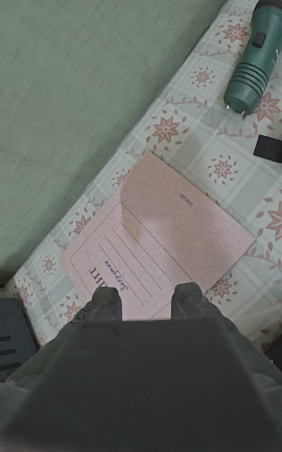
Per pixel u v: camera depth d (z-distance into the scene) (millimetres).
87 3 211
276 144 178
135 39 262
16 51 215
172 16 260
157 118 295
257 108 200
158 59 295
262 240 169
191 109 262
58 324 306
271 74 192
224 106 230
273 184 174
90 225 317
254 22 178
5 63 218
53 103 271
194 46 277
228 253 185
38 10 197
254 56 176
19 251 415
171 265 223
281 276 145
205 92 252
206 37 266
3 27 194
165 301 213
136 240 262
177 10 256
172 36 280
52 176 340
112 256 278
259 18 169
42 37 217
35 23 205
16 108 254
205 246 204
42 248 380
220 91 238
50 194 361
